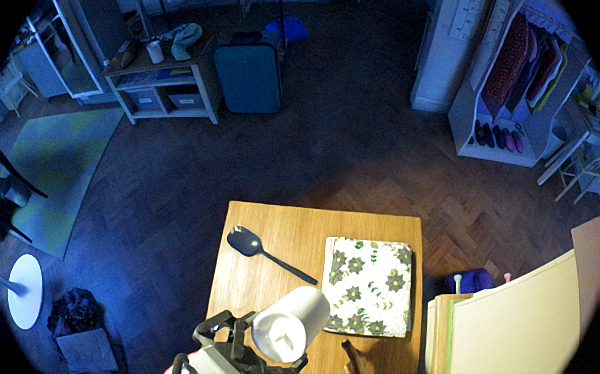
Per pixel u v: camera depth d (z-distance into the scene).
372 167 1.711
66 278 1.380
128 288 1.375
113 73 1.503
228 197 1.645
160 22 2.920
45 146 1.989
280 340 0.347
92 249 1.489
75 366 1.021
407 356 0.571
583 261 0.193
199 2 2.894
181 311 1.323
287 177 1.696
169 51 1.526
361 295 0.629
